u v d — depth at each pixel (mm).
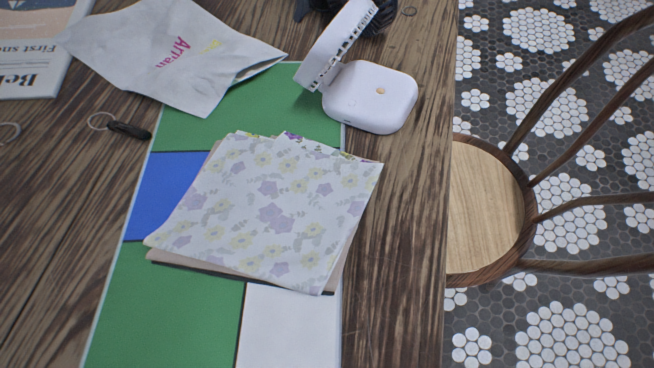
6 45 353
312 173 295
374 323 259
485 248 596
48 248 271
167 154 310
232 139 313
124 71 348
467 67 1400
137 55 355
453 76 375
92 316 251
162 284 260
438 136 338
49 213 284
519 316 977
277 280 243
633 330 976
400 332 257
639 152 1254
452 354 924
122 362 236
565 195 1159
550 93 531
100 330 244
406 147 331
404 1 426
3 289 256
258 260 252
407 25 407
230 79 329
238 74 338
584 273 412
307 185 289
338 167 299
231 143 311
